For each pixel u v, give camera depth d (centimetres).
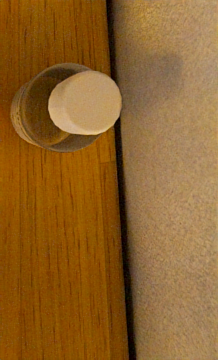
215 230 12.5
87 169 18.9
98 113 10.7
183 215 14.5
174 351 14.9
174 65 15.3
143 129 18.0
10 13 19.1
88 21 20.9
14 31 18.9
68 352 16.6
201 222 13.3
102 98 10.8
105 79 11.0
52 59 19.4
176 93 15.1
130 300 19.1
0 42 18.5
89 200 18.5
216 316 12.4
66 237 17.7
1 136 17.5
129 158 19.6
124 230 20.0
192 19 14.1
